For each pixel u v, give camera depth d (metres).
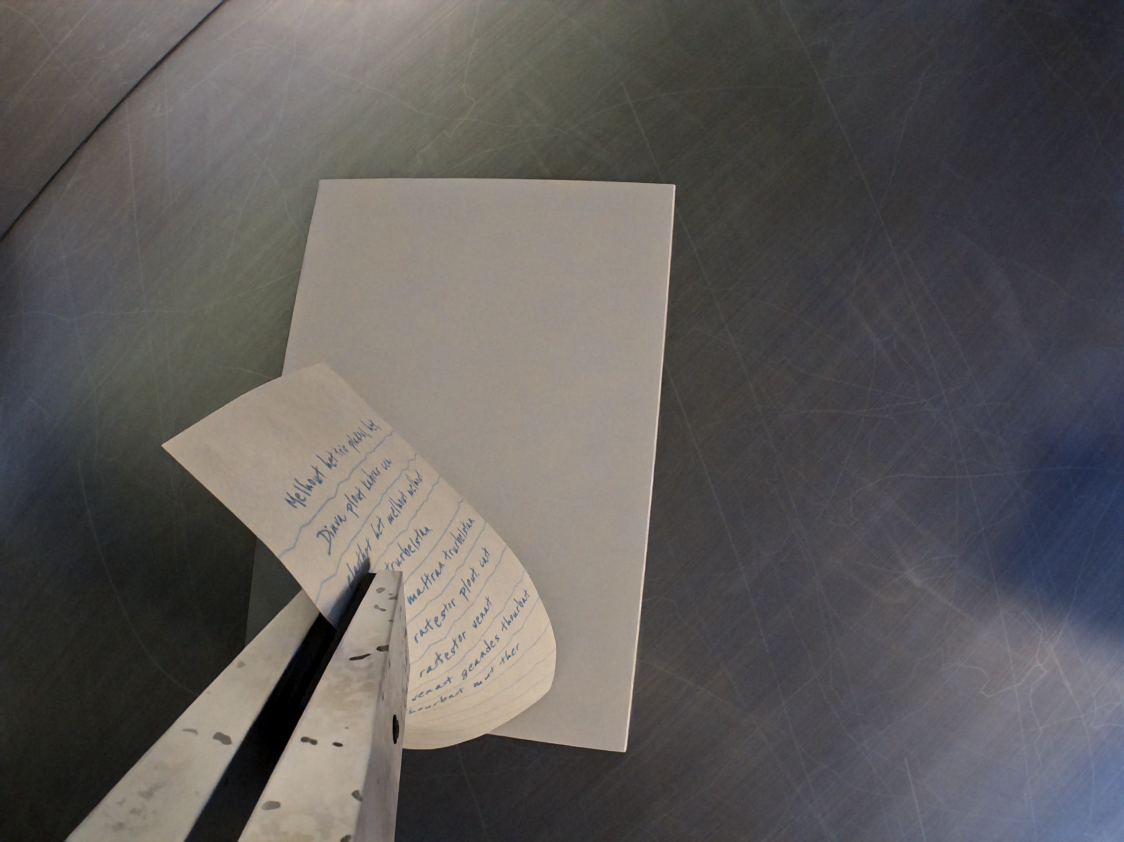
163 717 0.194
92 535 0.207
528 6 0.218
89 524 0.208
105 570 0.205
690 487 0.186
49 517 0.211
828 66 0.201
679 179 0.200
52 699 0.200
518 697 0.165
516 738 0.181
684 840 0.171
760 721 0.174
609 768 0.177
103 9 0.202
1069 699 0.163
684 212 0.199
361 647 0.089
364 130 0.217
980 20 0.197
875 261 0.189
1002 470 0.175
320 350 0.203
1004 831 0.159
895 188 0.192
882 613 0.174
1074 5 0.194
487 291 0.199
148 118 0.232
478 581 0.146
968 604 0.171
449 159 0.211
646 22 0.211
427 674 0.128
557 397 0.192
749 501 0.183
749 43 0.205
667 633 0.180
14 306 0.228
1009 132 0.190
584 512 0.186
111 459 0.211
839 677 0.173
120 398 0.214
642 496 0.184
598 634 0.180
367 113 0.218
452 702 0.143
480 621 0.142
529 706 0.175
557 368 0.193
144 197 0.226
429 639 0.128
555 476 0.188
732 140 0.200
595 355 0.192
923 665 0.170
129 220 0.225
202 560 0.201
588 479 0.187
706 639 0.179
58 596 0.206
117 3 0.204
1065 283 0.181
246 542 0.200
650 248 0.195
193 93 0.231
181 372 0.212
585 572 0.183
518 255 0.200
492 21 0.218
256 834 0.058
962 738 0.165
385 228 0.207
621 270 0.195
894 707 0.169
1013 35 0.195
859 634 0.174
